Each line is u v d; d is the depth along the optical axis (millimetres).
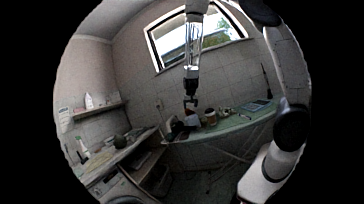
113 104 784
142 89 955
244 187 150
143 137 644
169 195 618
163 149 904
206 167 912
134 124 1131
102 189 137
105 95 873
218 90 717
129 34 875
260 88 583
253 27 440
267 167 142
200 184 704
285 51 59
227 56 628
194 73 468
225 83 686
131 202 217
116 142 453
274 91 527
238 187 166
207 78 725
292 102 81
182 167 1029
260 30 115
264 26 75
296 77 55
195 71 457
